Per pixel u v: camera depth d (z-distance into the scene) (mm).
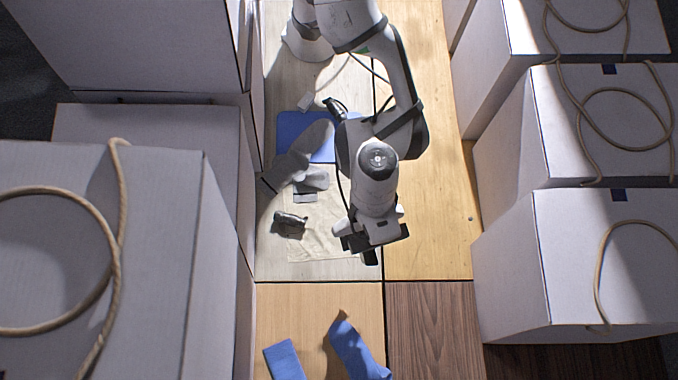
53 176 572
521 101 1202
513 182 1254
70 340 518
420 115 1036
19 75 2345
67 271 539
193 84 1059
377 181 958
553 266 1009
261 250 1414
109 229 546
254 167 1456
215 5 846
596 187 1138
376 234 1060
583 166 1084
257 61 1283
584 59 1196
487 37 1314
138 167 581
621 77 1161
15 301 527
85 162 579
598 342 1365
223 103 1136
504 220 1204
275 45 1630
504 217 1205
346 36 955
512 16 1199
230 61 986
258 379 1307
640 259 1024
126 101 1118
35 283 534
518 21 1195
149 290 538
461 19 1510
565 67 1161
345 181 1493
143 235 556
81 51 961
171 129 1057
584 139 1105
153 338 523
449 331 1373
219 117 1072
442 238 1455
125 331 523
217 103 1135
